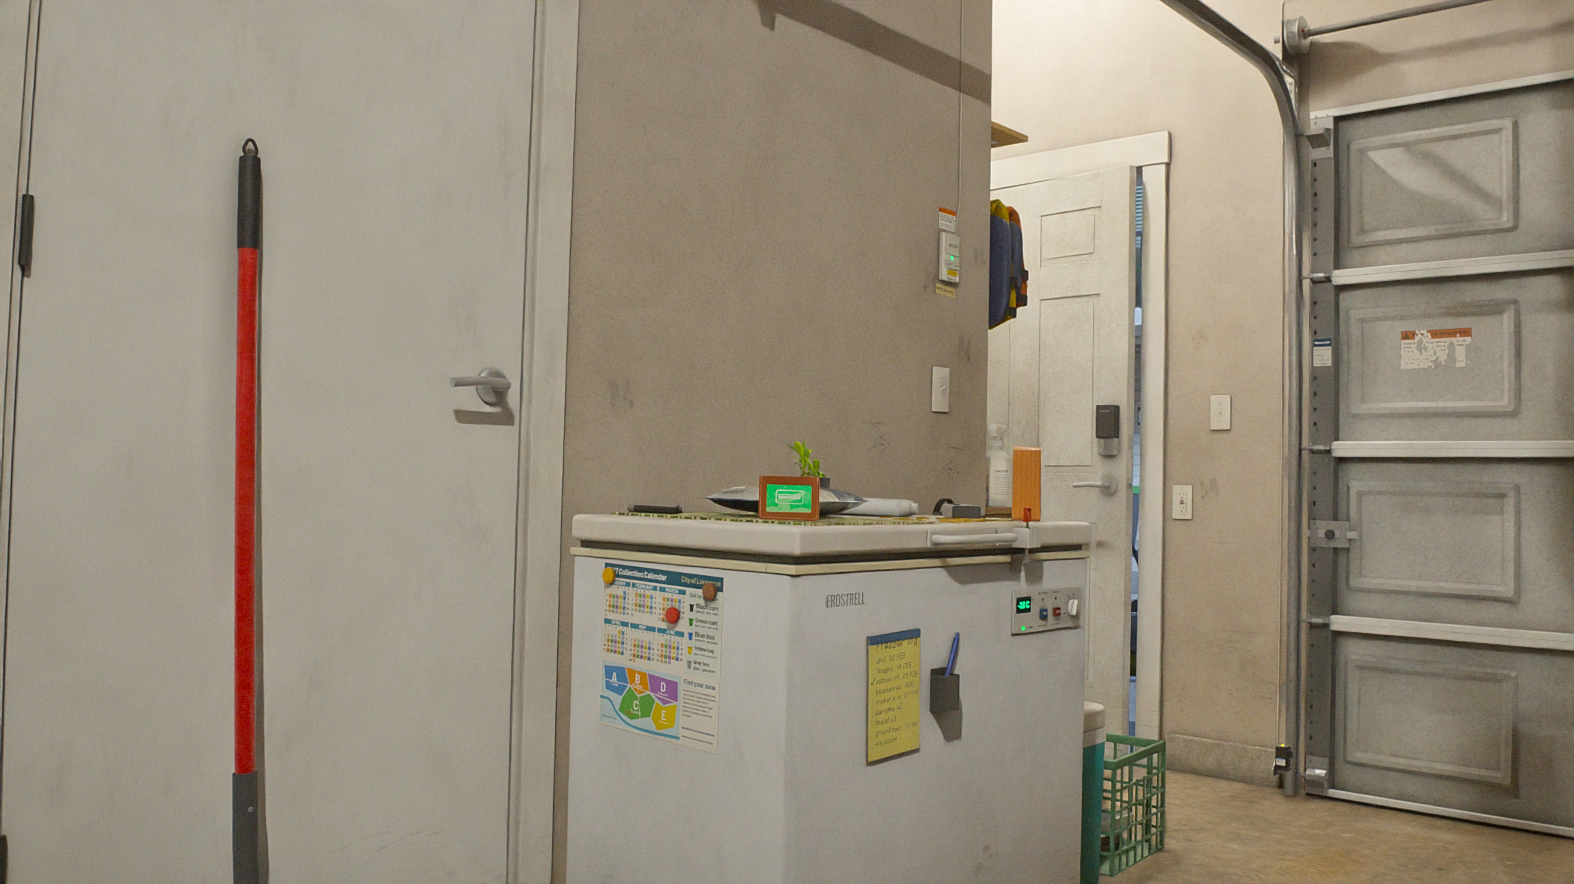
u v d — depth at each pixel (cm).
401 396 205.1
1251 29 411.5
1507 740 349.1
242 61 185.3
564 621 229.6
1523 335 352.3
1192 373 420.3
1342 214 388.3
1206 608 413.0
